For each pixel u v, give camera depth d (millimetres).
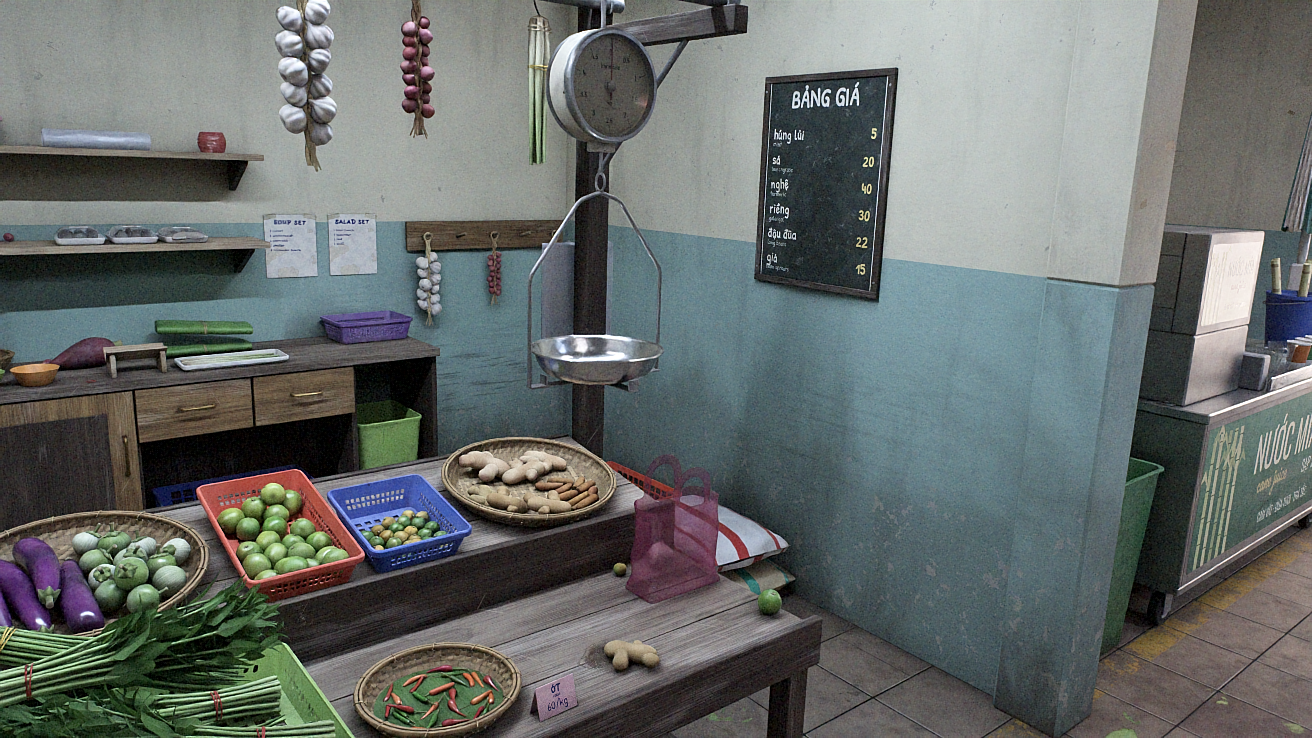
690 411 3626
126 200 3077
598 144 1609
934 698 2643
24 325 2961
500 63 3845
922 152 2659
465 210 3869
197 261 3250
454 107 3752
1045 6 2327
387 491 1806
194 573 1525
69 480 2735
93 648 1134
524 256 4093
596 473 2065
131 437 2822
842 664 2808
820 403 3076
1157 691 2720
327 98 1676
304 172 3425
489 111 3854
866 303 2878
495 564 1692
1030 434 2430
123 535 1543
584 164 2110
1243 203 5737
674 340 3659
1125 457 2404
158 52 3056
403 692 1404
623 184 3818
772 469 3292
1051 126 2348
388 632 1577
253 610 1215
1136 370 2346
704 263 3467
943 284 2650
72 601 1358
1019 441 2512
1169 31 2115
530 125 1968
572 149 4091
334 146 3477
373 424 3384
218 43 3164
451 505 1872
